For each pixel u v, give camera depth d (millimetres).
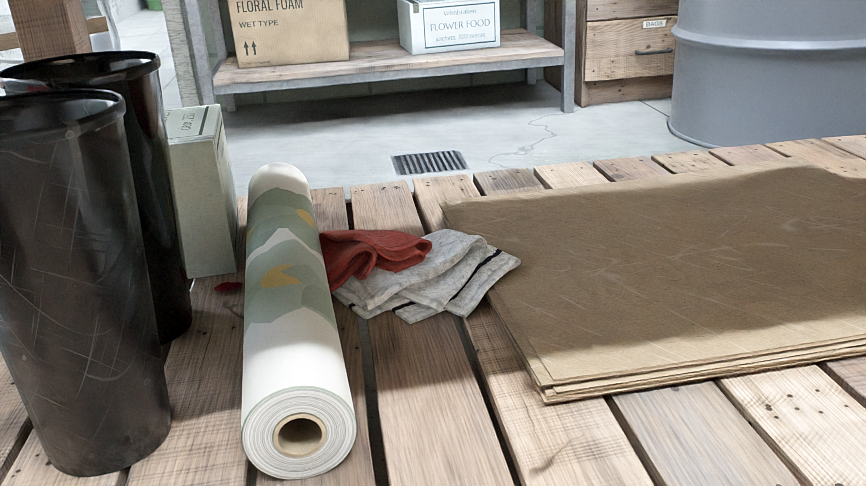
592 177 1232
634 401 678
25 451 664
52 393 583
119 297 579
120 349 592
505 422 662
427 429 659
